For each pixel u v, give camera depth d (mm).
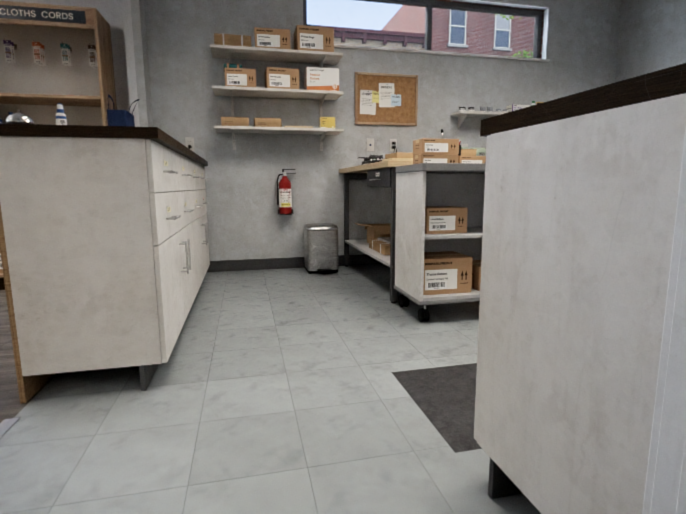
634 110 618
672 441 465
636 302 627
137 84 3291
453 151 2323
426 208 2314
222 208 3760
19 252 1436
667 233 577
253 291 3101
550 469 825
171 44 3481
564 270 768
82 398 1542
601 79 4426
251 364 1830
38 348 1493
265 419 1397
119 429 1343
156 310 1564
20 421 1392
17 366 1486
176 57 3503
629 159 629
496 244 973
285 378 1695
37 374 1505
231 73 3387
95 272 1499
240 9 3558
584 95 707
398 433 1314
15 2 2920
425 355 1916
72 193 1446
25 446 1257
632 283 633
